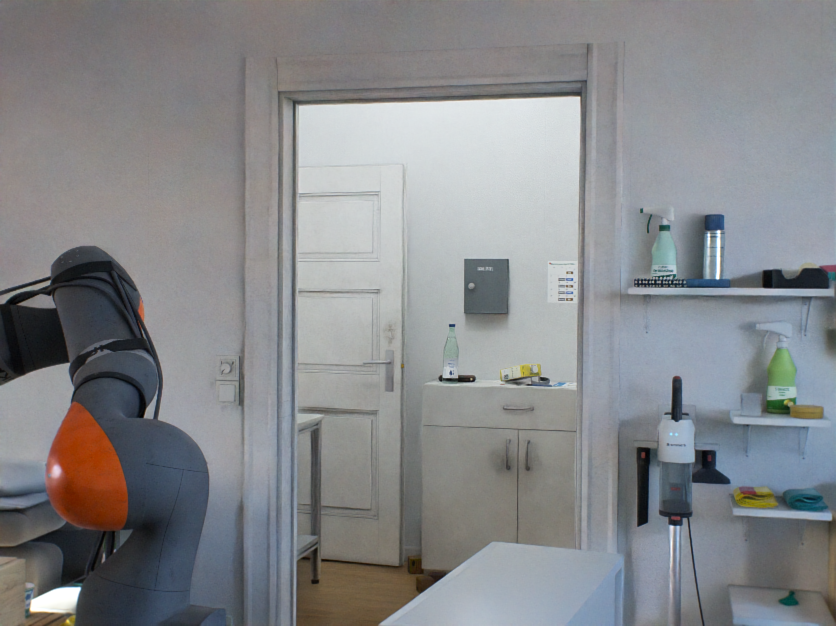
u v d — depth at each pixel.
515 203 5.498
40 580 3.188
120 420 1.674
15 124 3.735
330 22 3.470
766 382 3.193
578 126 5.417
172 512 1.658
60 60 3.690
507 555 2.724
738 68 3.190
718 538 3.236
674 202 3.240
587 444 3.301
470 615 2.228
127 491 1.614
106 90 3.655
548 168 5.456
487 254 5.538
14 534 3.085
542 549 2.790
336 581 5.258
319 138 5.727
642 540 3.287
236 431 3.579
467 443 5.206
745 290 3.017
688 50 3.221
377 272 5.505
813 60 3.143
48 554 3.238
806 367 3.167
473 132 5.539
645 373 3.272
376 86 3.428
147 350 1.851
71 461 1.613
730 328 3.213
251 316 3.538
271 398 3.531
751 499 3.033
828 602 3.149
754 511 2.998
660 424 3.077
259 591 3.560
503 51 3.326
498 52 3.330
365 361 5.471
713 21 3.203
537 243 5.478
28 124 3.724
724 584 3.235
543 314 5.480
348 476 5.592
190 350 3.609
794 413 3.024
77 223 3.692
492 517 5.187
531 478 5.140
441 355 5.606
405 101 3.513
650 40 3.245
